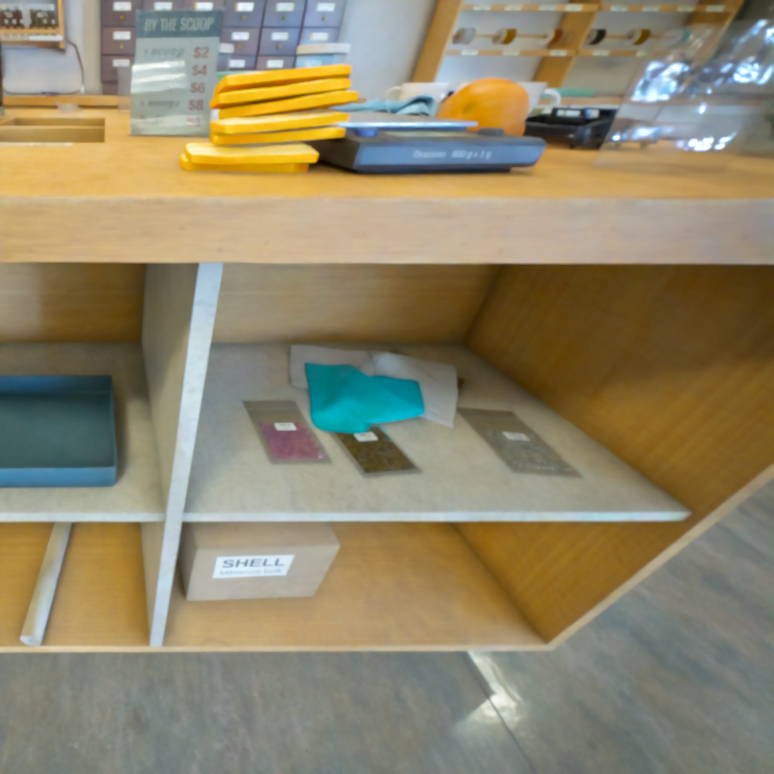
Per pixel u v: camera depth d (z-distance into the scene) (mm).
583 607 624
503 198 243
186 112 504
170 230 252
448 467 566
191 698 704
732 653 762
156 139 492
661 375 537
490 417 649
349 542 826
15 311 797
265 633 689
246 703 698
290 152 302
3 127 632
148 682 722
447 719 681
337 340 835
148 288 701
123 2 2014
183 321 386
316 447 596
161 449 536
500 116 368
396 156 293
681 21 2239
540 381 686
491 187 269
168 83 500
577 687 718
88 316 804
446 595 741
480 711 690
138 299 785
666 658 755
